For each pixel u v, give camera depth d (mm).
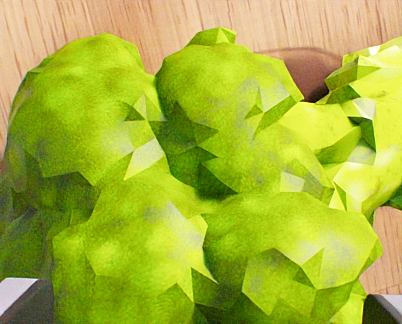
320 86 241
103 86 125
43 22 219
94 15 222
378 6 240
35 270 125
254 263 101
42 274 122
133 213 110
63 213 123
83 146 118
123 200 112
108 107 122
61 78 128
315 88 241
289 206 109
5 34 218
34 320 86
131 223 109
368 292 262
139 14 225
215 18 230
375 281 262
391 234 259
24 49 220
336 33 239
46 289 92
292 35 236
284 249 101
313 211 109
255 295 99
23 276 126
